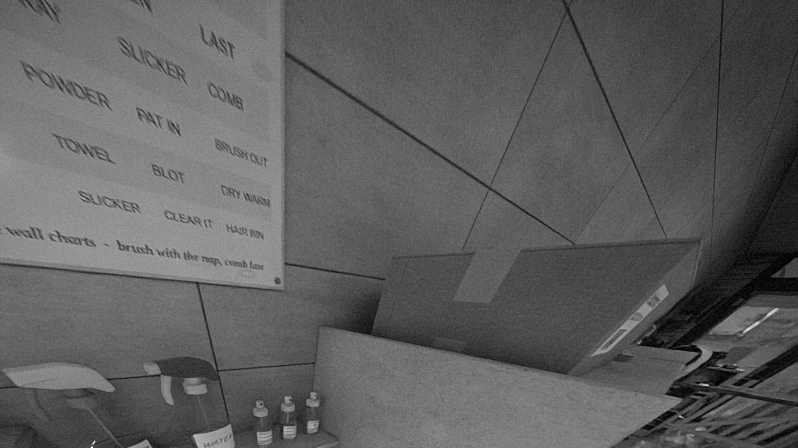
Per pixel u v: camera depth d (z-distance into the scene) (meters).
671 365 0.554
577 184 0.589
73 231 0.244
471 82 0.338
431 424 0.367
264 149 0.274
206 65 0.220
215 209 0.286
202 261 0.312
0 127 0.192
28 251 0.238
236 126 0.252
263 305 0.395
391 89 0.300
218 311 0.367
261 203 0.304
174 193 0.261
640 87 0.492
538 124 0.431
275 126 0.267
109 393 0.365
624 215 0.808
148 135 0.229
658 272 0.197
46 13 0.173
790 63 0.713
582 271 0.226
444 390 0.329
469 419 0.319
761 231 2.361
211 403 0.469
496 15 0.304
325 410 0.577
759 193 1.485
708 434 2.968
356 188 0.352
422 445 0.396
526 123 0.419
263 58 0.233
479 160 0.420
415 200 0.409
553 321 0.254
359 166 0.336
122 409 0.390
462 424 0.329
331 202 0.347
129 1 0.185
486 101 0.363
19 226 0.226
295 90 0.260
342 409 0.524
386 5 0.254
